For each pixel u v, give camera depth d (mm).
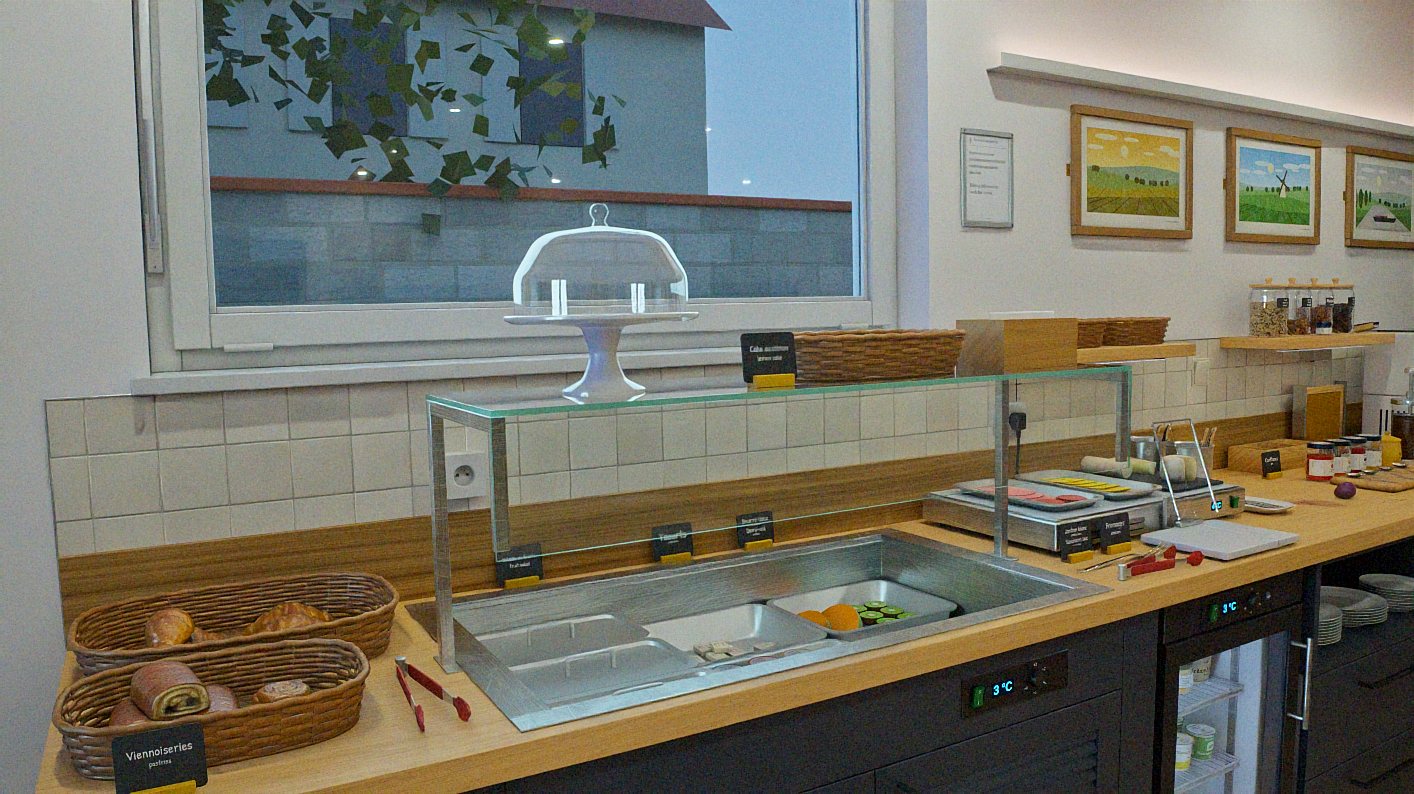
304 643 1354
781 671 1396
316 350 1804
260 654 1335
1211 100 2791
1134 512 2097
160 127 1652
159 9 1619
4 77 1442
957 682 1565
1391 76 3399
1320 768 2157
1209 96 2783
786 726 1403
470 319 1921
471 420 1224
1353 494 2461
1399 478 2629
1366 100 3320
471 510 1839
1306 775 2128
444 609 1432
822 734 1436
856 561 2191
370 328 1828
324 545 1705
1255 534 2040
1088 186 2613
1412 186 3492
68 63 1483
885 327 2461
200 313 1684
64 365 1509
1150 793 1842
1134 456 2643
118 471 1551
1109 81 2566
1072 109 2568
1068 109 2575
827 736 1441
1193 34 2819
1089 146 2606
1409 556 2572
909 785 1530
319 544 1700
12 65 1446
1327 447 2704
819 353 1479
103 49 1505
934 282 2379
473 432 1838
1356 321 3365
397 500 1776
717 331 2223
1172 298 2839
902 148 2423
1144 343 2513
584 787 1251
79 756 1082
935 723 1548
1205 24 2845
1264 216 3027
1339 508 2368
